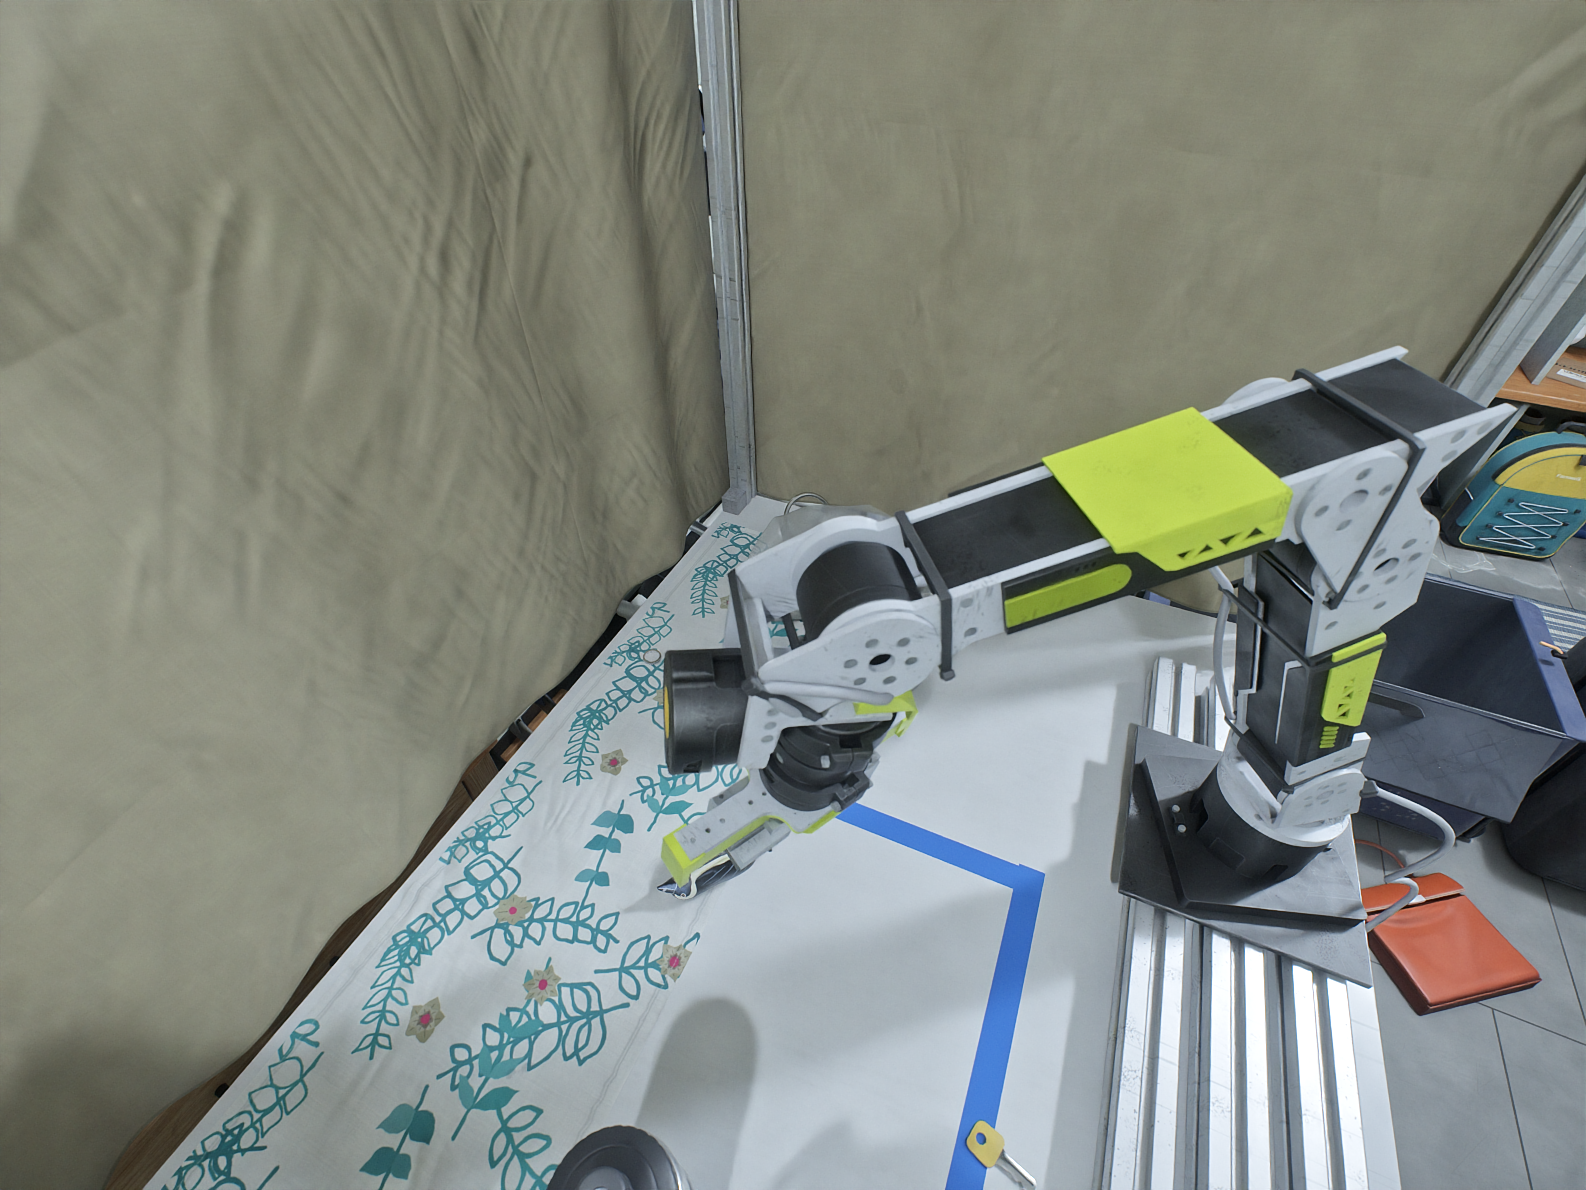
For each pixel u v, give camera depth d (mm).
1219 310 708
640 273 725
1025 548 306
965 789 720
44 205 329
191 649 431
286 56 397
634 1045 555
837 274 838
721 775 730
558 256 640
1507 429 2242
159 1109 520
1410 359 665
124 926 441
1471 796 1366
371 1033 560
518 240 589
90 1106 474
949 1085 537
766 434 1011
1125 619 897
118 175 352
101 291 356
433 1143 510
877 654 303
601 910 630
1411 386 310
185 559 416
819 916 628
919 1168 501
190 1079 525
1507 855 1547
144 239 368
